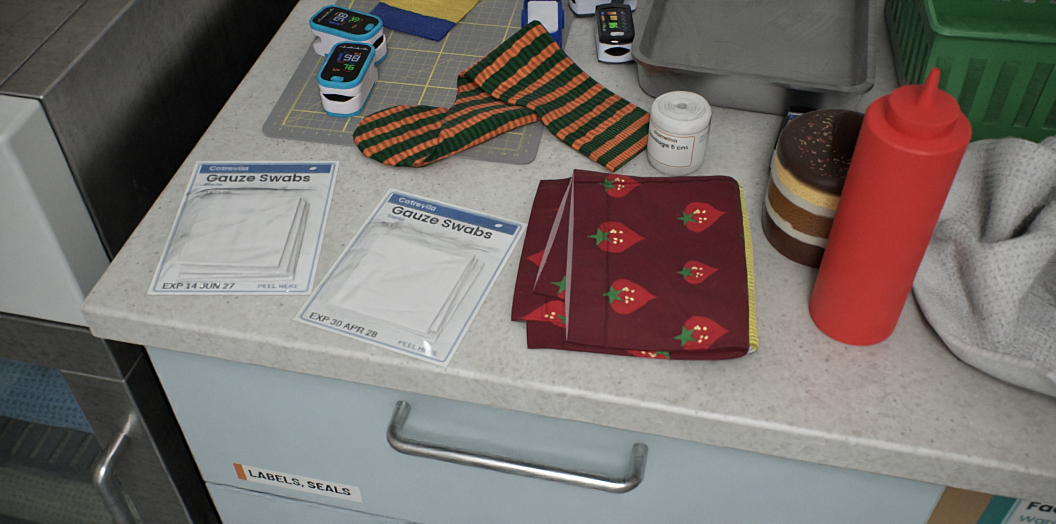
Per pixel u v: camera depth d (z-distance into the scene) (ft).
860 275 1.921
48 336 2.561
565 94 2.640
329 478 2.644
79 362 2.619
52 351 2.609
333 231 2.316
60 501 4.246
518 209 2.364
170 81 2.642
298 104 2.653
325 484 2.669
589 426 2.221
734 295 2.046
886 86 2.699
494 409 2.254
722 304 2.038
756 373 2.011
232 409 2.503
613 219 2.246
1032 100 2.627
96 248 2.424
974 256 2.063
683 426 1.982
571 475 2.166
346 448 2.516
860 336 2.032
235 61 2.984
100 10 2.389
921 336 2.076
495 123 2.509
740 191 2.332
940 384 1.988
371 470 2.567
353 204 2.382
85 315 2.169
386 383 2.102
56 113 2.198
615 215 2.256
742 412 1.944
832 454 1.941
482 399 2.067
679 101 2.387
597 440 2.252
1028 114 2.584
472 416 2.293
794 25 2.907
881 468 1.939
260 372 2.356
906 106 1.721
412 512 2.677
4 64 2.232
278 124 2.592
